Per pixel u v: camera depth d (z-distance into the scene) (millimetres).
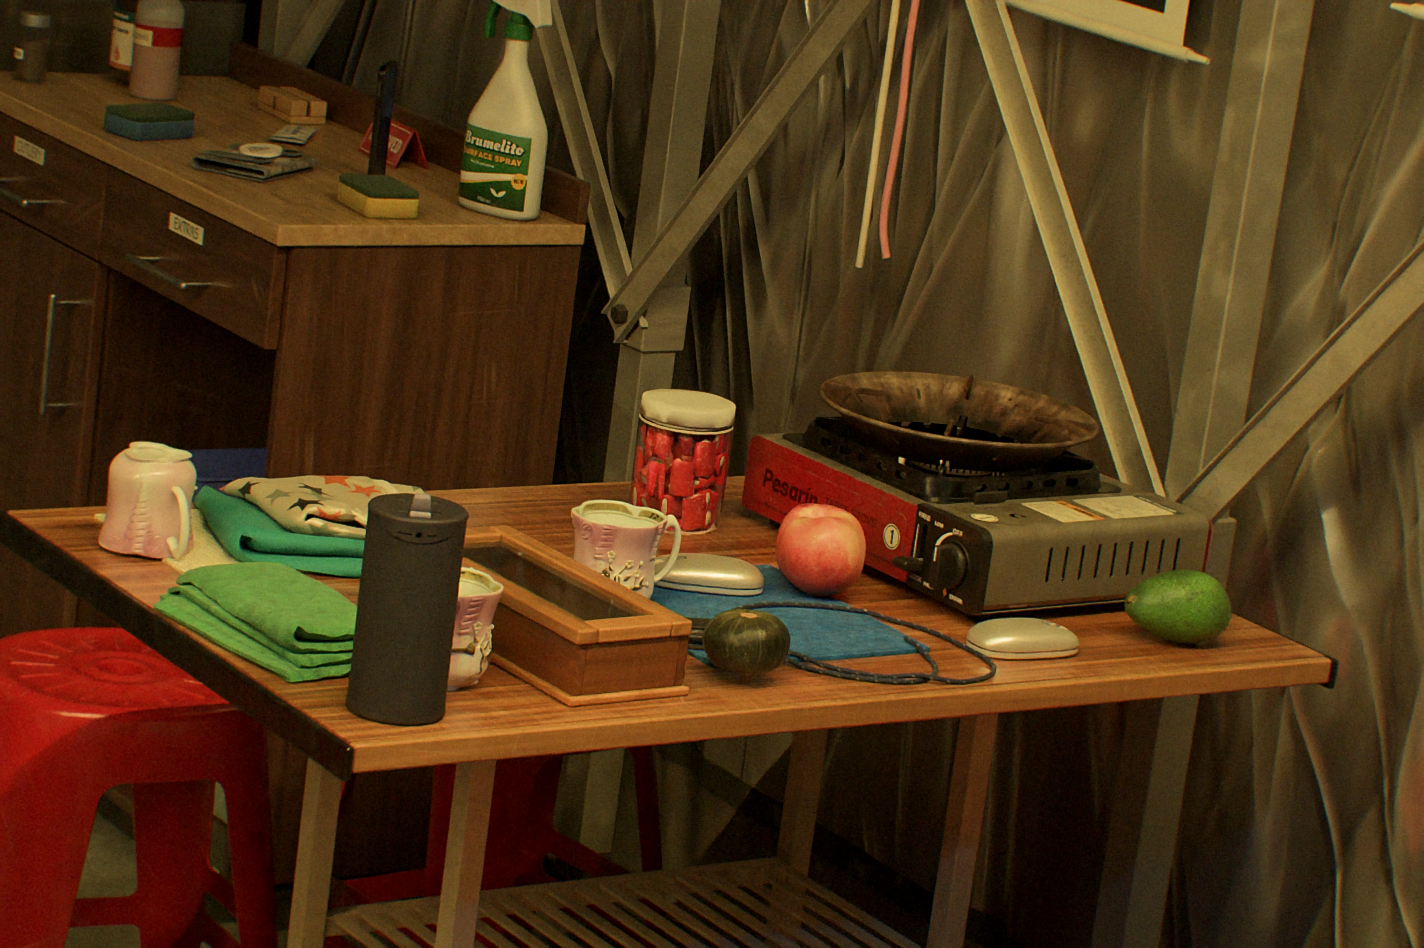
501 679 3229
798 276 4937
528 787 4141
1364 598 4122
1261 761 4261
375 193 4431
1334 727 4165
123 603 3328
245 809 3989
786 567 3552
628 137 7564
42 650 4059
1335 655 4160
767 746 5026
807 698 3285
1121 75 4414
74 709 3894
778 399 4981
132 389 4790
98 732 3892
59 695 3925
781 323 4970
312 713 3083
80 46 6861
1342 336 3600
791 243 4947
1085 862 4511
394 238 4424
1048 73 4520
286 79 5125
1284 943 4241
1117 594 3651
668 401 3738
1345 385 3594
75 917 4278
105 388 4769
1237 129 3732
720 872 3846
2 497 4975
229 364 4857
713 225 5088
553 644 3202
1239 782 4291
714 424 3720
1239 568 4279
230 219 4432
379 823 4639
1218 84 4282
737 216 5043
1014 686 3397
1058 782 4546
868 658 3421
